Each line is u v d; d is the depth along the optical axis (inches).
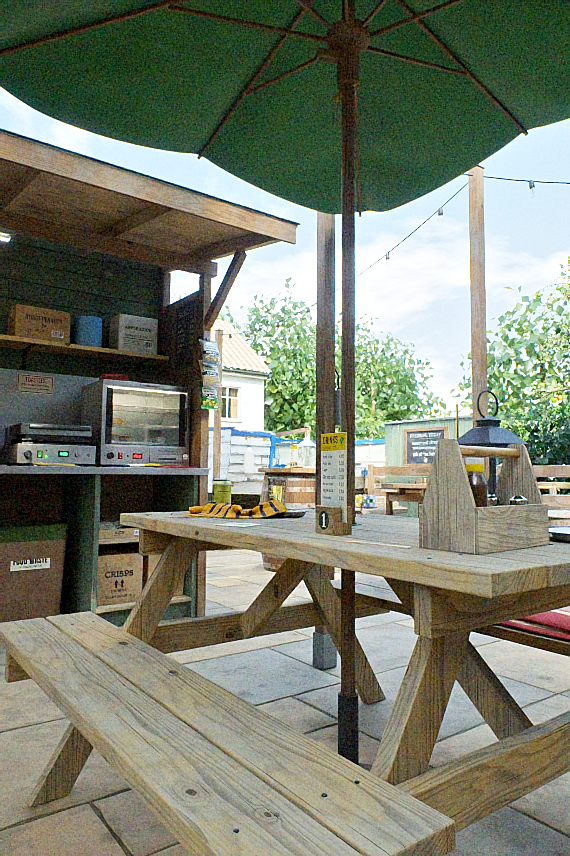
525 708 89.71
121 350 153.22
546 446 429.85
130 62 77.38
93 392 142.92
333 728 81.71
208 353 144.98
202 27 75.45
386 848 27.65
